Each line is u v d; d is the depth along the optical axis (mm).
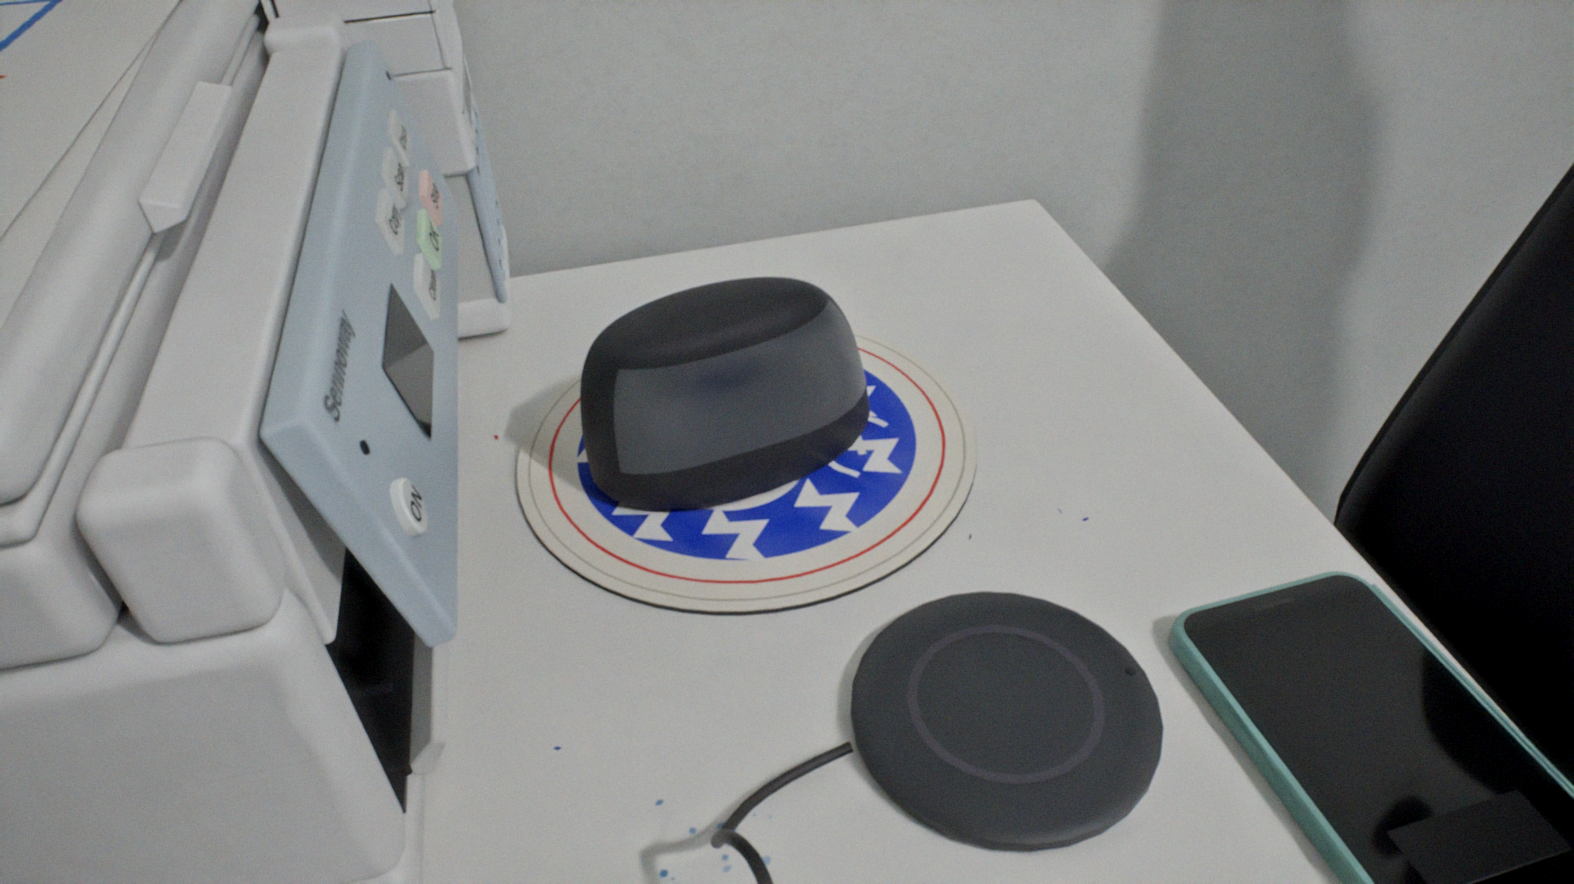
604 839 316
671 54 576
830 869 306
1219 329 787
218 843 259
